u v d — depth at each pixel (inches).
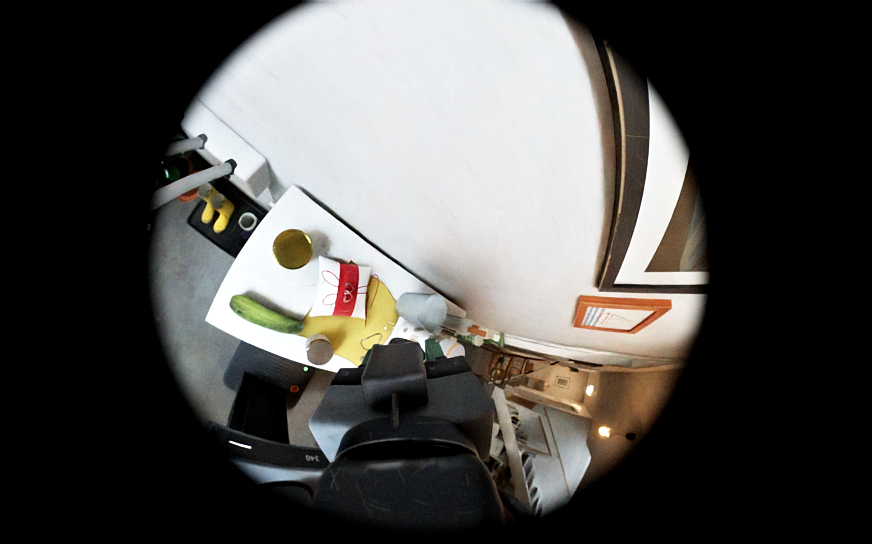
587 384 136.22
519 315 22.45
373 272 18.08
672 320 6.25
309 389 34.44
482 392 2.73
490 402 2.44
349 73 4.02
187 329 15.27
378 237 17.48
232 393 19.73
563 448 72.21
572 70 2.04
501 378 71.02
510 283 14.45
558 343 31.65
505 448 89.02
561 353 51.08
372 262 18.04
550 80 2.56
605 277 6.90
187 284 16.69
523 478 58.03
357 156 8.10
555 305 14.50
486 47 2.49
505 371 67.38
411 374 2.60
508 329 36.38
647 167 2.28
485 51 2.60
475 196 7.74
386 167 8.21
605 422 50.49
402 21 2.25
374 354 3.31
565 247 7.69
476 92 3.76
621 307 8.13
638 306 6.95
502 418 101.62
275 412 16.86
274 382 22.76
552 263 9.37
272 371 23.00
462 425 2.20
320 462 7.60
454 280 19.84
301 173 11.60
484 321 37.89
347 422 2.07
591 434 61.65
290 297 12.07
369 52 3.25
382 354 3.31
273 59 3.17
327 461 8.13
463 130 5.11
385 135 6.39
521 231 8.37
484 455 2.23
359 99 5.02
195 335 16.54
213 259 21.76
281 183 14.89
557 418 93.89
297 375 26.53
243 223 23.76
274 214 11.21
